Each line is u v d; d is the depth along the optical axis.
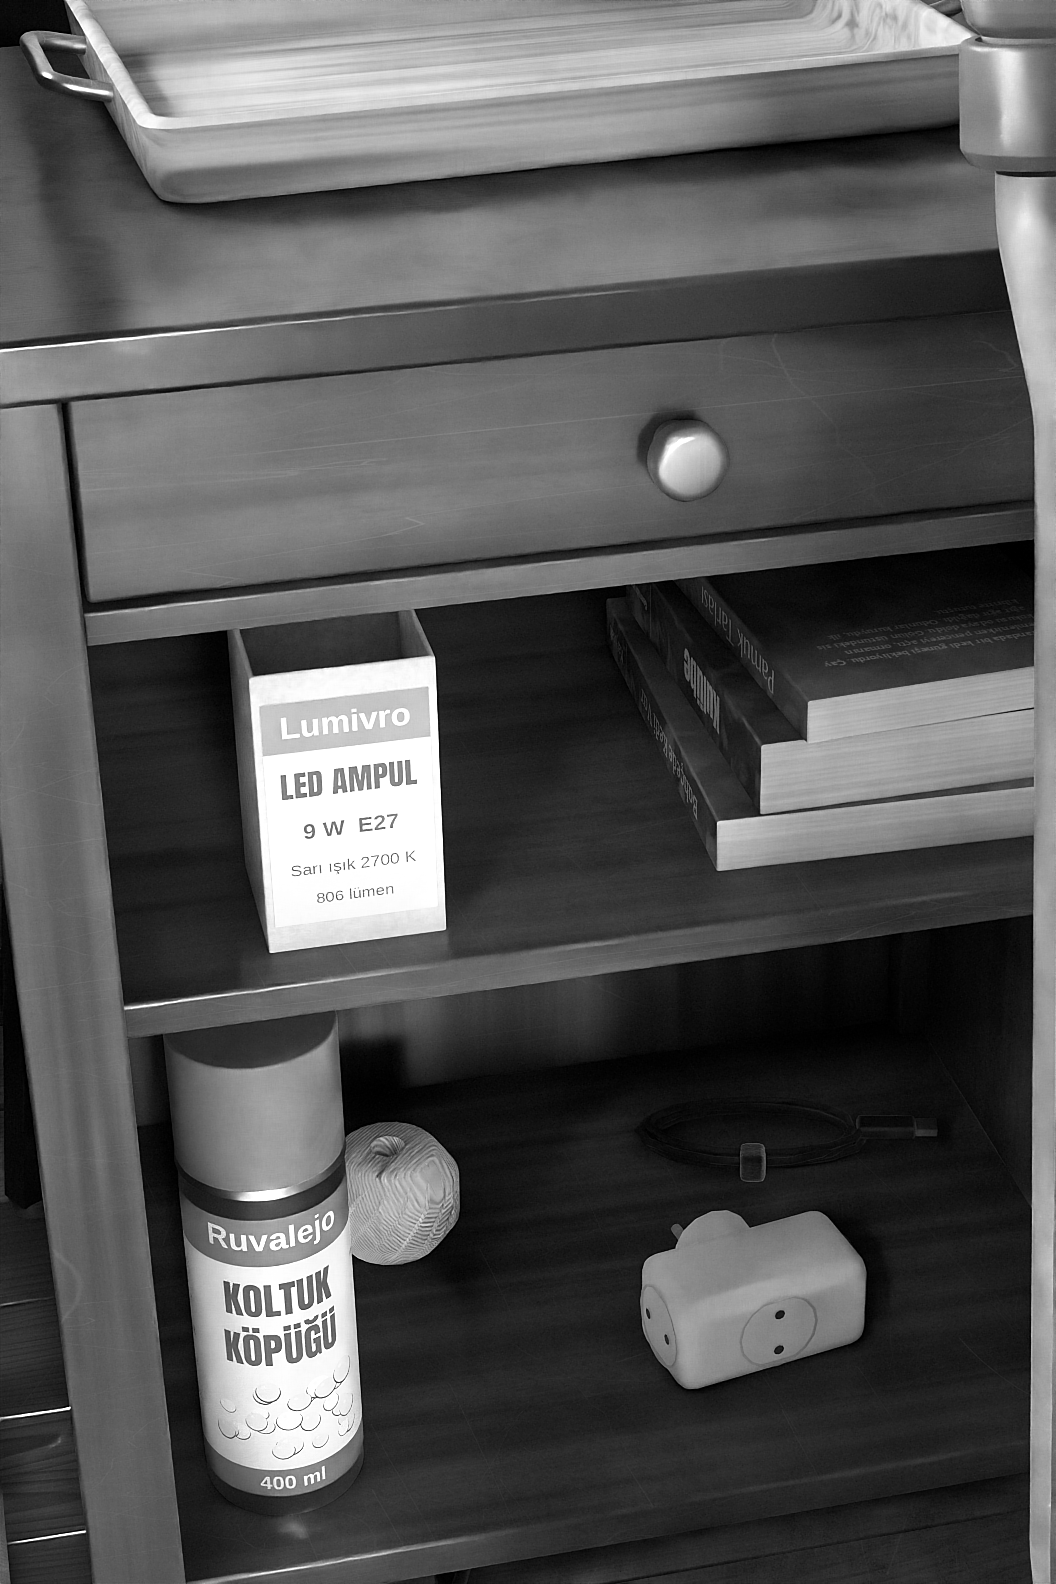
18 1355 1.401
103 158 1.059
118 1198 1.056
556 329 0.925
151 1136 1.423
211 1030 1.104
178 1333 1.291
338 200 1.007
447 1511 1.188
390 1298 1.310
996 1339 1.275
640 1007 1.464
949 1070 1.457
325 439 0.947
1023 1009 1.339
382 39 1.175
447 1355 1.274
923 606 1.155
